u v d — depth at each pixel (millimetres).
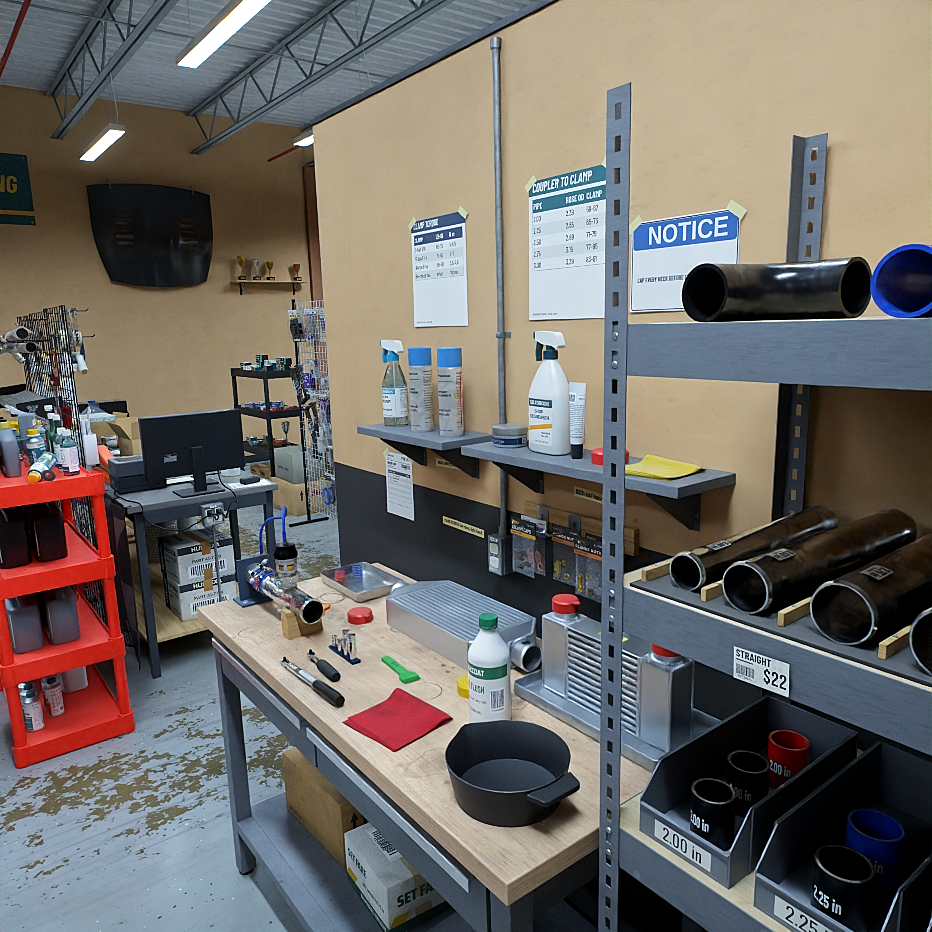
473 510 2108
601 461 1519
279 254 9403
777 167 1265
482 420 2016
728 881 972
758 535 1070
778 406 1269
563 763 1305
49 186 7785
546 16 1629
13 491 2811
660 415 1536
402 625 1975
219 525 6557
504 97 1770
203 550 3907
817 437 1276
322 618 2098
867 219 1162
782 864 975
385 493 2495
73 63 6751
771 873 959
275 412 7141
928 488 1147
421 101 2031
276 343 9545
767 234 1296
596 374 1661
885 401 1179
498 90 1765
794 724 1236
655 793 1099
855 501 1239
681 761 1130
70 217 7942
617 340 967
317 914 1933
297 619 1966
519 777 1335
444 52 1914
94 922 2182
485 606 1954
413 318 2212
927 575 878
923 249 730
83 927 2165
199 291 8868
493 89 1767
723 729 1192
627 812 1132
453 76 1909
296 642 1943
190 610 3912
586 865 1265
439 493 2234
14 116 7516
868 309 1180
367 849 1951
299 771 2236
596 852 1277
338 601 2224
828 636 830
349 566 2453
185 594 3884
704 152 1370
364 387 2507
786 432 1297
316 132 2521
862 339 724
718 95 1332
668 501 1439
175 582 3913
